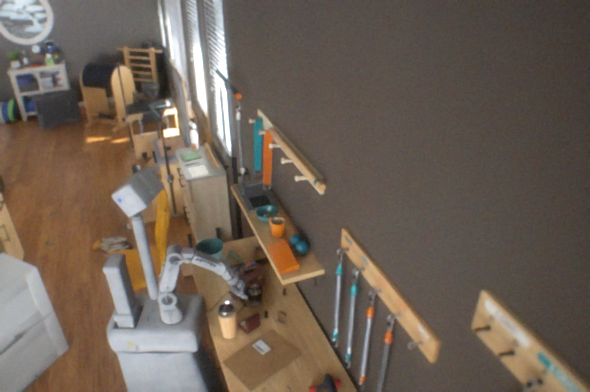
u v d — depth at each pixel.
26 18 6.665
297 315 2.308
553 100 0.771
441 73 1.043
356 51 1.397
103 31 7.181
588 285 0.773
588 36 0.683
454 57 0.989
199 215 3.940
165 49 7.299
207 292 2.455
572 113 0.740
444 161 1.100
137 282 3.167
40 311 2.903
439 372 1.300
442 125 1.079
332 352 2.103
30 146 6.227
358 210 1.612
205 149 4.216
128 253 3.439
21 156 5.955
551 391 0.869
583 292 0.786
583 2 0.678
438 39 1.026
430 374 1.351
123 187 1.862
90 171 5.549
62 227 4.519
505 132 0.894
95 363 3.094
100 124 6.862
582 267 0.779
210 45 3.884
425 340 1.306
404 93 1.202
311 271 2.051
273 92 2.257
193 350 2.143
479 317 1.048
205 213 3.953
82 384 2.944
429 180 1.175
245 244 2.818
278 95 2.193
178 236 4.381
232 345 2.143
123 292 2.023
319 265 2.086
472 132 0.985
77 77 7.368
